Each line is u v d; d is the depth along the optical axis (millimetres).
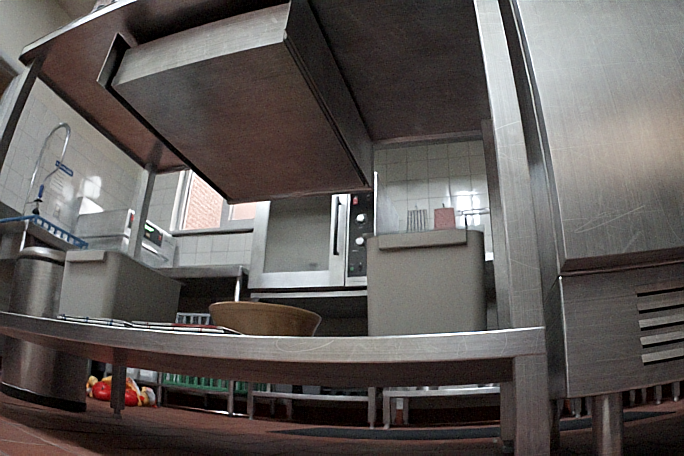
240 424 1878
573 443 977
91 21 886
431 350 481
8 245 2229
